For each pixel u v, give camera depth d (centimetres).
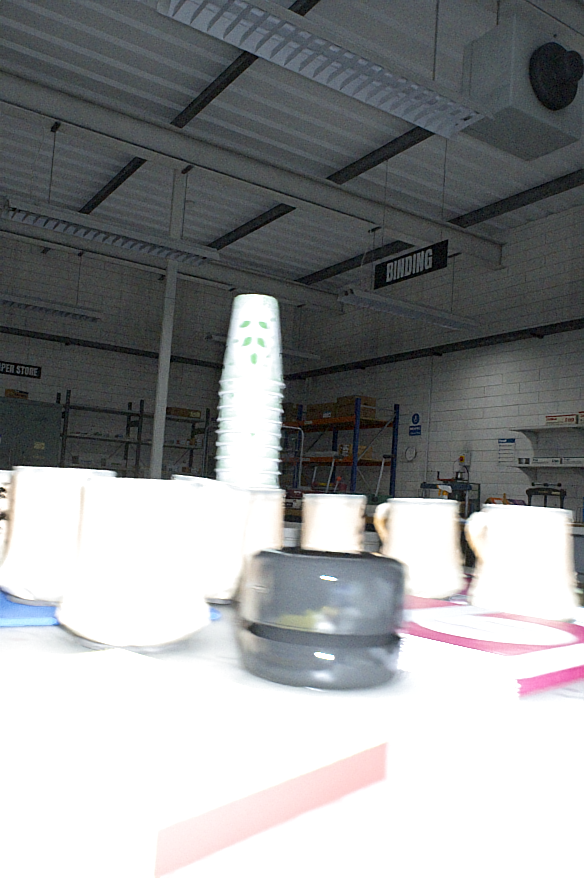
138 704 25.6
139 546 40.3
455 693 36.4
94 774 19.2
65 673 29.2
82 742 21.5
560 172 621.4
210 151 579.6
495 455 737.3
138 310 954.3
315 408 907.6
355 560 35.7
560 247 696.0
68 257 907.5
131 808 17.4
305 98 533.1
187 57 492.3
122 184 705.9
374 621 35.2
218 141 576.2
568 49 364.2
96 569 40.4
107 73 518.0
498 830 21.2
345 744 22.9
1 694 25.8
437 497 799.7
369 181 662.6
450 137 357.0
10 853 18.0
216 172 574.4
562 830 21.5
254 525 76.0
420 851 19.5
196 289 999.8
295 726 24.3
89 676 28.9
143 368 955.6
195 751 21.4
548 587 56.3
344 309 979.9
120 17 458.0
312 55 301.2
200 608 42.2
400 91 319.4
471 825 21.4
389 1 424.6
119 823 17.1
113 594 39.7
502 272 753.3
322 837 20.0
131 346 947.7
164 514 40.9
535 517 57.1
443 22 439.8
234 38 292.7
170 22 456.9
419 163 624.3
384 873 18.3
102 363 926.5
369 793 23.2
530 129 361.0
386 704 33.5
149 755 20.8
